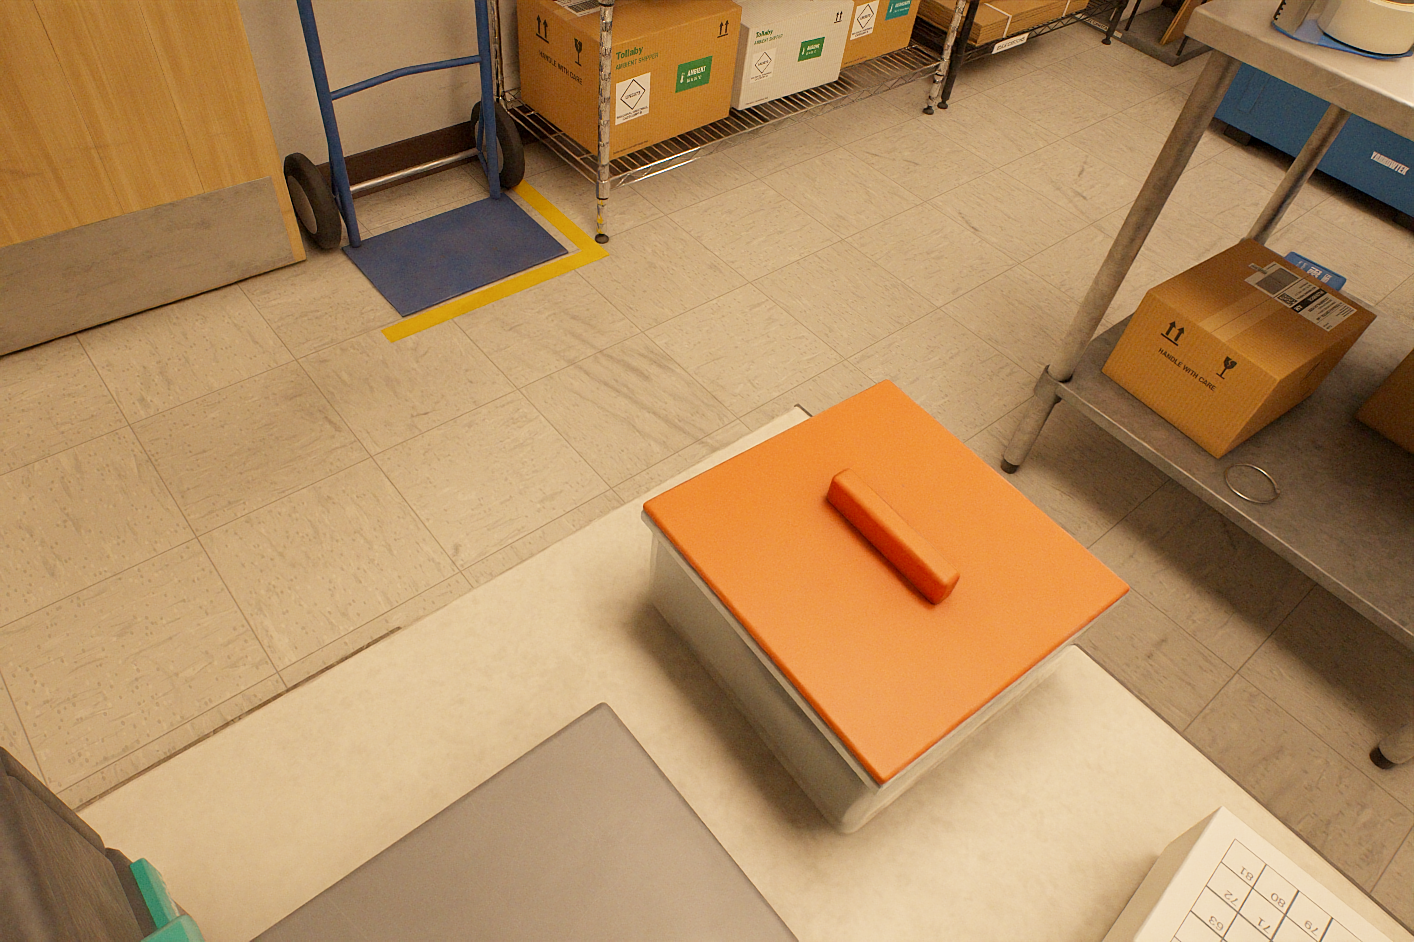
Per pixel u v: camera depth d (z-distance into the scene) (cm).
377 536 154.7
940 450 44.7
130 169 164.1
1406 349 175.3
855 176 243.0
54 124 152.4
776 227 224.4
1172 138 126.8
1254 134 268.3
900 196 238.9
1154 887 35.7
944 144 258.5
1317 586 167.8
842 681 36.0
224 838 36.7
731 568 38.9
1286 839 41.1
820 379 190.6
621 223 219.1
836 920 37.0
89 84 151.8
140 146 162.7
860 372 193.2
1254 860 34.8
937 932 37.1
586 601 45.5
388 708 40.9
